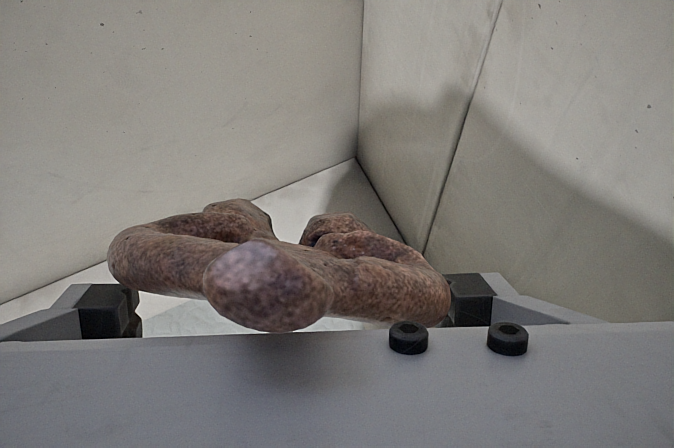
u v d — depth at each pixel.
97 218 0.350
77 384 0.084
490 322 0.137
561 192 0.201
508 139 0.219
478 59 0.218
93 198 0.333
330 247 0.149
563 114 0.183
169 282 0.115
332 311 0.111
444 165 0.283
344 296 0.110
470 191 0.267
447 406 0.079
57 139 0.285
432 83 0.259
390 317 0.118
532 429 0.074
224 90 0.306
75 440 0.073
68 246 0.361
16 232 0.329
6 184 0.295
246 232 0.148
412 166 0.322
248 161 0.368
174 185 0.355
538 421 0.076
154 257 0.117
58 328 0.126
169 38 0.264
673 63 0.138
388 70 0.300
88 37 0.246
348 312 0.113
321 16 0.293
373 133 0.362
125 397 0.081
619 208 0.177
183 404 0.079
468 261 0.303
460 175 0.270
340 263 0.114
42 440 0.073
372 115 0.350
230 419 0.076
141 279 0.120
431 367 0.087
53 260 0.366
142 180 0.338
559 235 0.213
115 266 0.126
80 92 0.268
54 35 0.238
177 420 0.076
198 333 0.367
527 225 0.232
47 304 0.379
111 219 0.357
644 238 0.172
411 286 0.118
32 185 0.304
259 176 0.387
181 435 0.073
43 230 0.338
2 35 0.228
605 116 0.166
